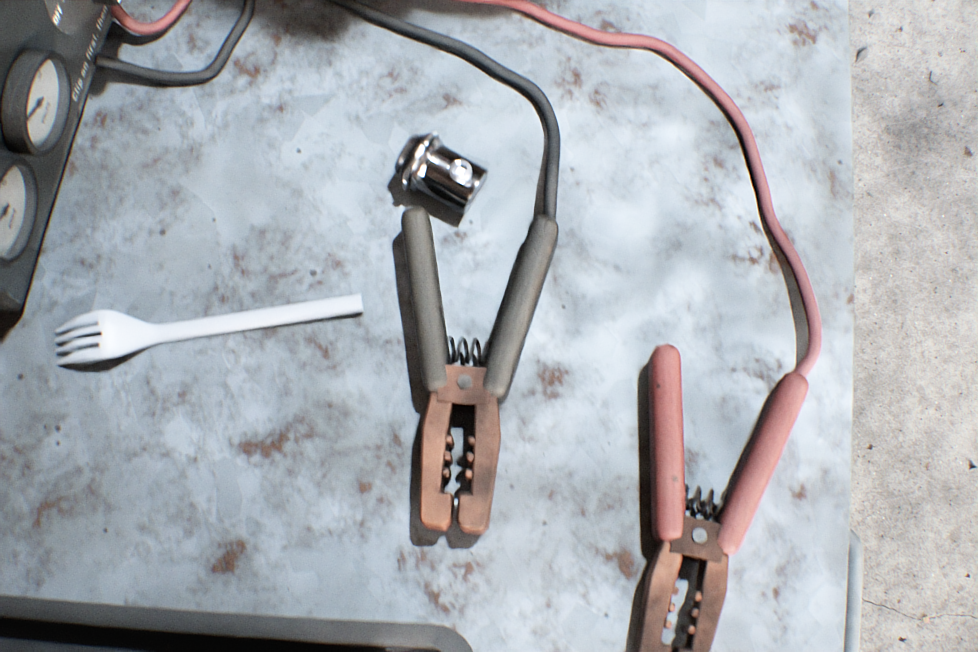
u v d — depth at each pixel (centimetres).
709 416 52.1
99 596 50.5
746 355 52.8
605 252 54.1
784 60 56.4
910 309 146.0
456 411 52.1
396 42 56.9
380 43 57.0
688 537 48.5
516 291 51.1
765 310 53.3
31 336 53.6
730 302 53.4
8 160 46.7
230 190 55.2
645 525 51.0
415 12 57.3
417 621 50.1
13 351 53.4
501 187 55.0
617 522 51.0
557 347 53.0
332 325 53.5
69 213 55.1
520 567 50.6
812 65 56.3
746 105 55.8
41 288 54.2
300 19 57.4
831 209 54.4
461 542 50.9
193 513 51.4
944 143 151.6
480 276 53.9
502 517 51.2
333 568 50.8
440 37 56.3
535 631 49.9
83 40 53.5
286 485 51.7
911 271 147.2
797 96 55.9
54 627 49.7
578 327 53.2
